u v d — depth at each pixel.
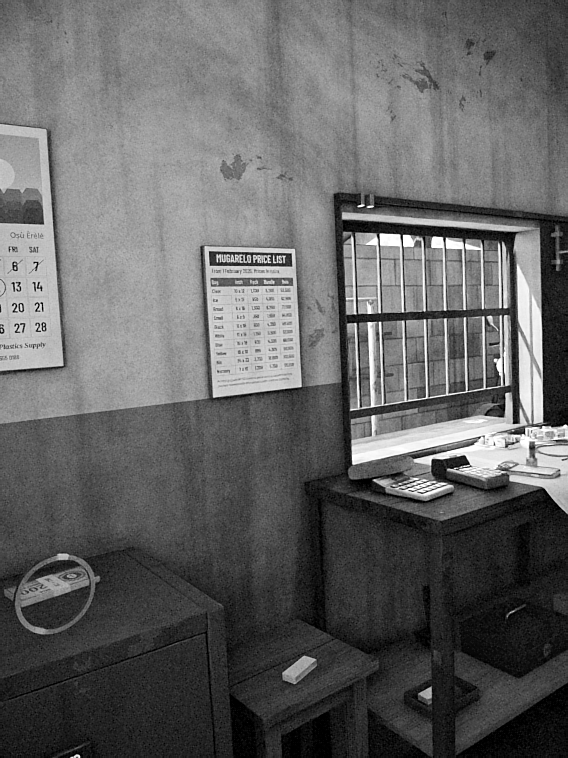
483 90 2.001
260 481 1.583
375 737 1.857
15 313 1.219
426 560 1.945
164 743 1.016
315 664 1.381
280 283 1.569
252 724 1.603
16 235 1.213
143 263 1.380
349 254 5.366
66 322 1.292
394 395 5.745
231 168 1.494
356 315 1.889
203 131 1.447
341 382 1.717
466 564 2.057
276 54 1.549
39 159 1.229
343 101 1.677
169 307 1.420
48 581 1.172
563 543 2.385
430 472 1.687
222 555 1.528
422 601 1.945
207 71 1.445
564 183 2.282
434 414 6.062
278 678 1.339
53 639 0.970
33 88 1.231
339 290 1.684
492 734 2.045
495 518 1.396
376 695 1.599
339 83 1.667
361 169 1.724
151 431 1.409
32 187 1.225
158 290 1.403
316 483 1.635
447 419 6.172
